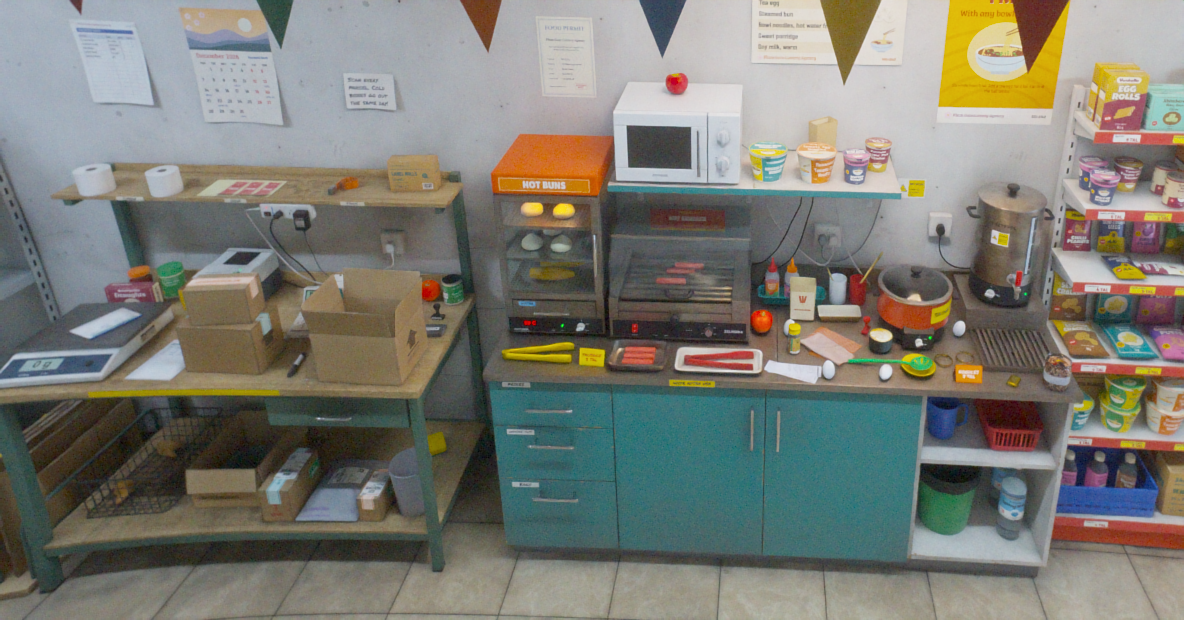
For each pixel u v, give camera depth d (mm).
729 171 2936
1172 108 2889
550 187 2919
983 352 3090
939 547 3262
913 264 3278
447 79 3222
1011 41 3073
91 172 3184
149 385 2990
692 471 3107
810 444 3039
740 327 3086
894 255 3414
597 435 3066
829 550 3214
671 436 3054
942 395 2912
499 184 2924
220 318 2973
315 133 3329
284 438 3433
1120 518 3369
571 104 3237
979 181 3280
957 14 3045
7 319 3688
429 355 3125
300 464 3328
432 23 3145
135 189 3244
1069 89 3131
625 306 3077
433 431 3694
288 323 3308
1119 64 2955
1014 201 3059
